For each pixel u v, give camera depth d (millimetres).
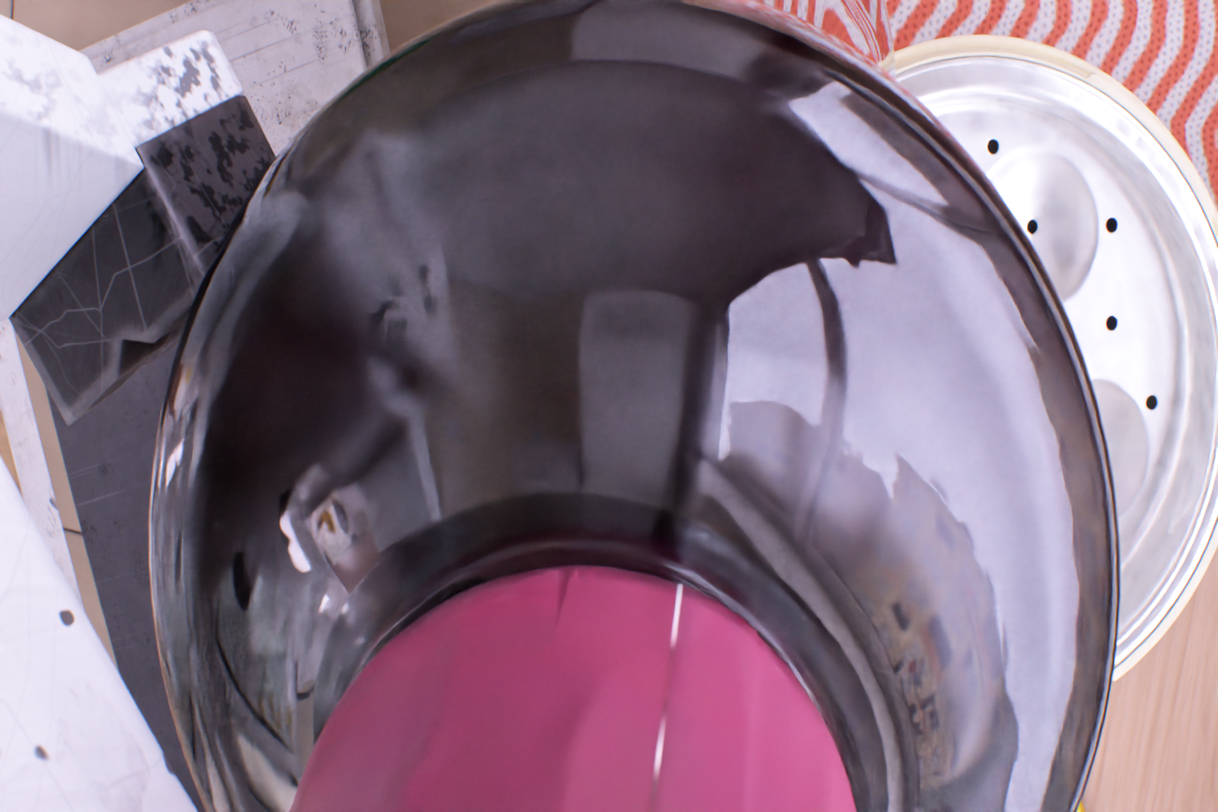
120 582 1146
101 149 92
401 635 70
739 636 69
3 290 100
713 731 62
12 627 63
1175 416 379
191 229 98
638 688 62
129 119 96
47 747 62
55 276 102
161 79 101
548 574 69
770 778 62
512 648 64
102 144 93
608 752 58
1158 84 427
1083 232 377
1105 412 387
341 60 1141
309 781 64
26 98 87
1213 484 357
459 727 60
